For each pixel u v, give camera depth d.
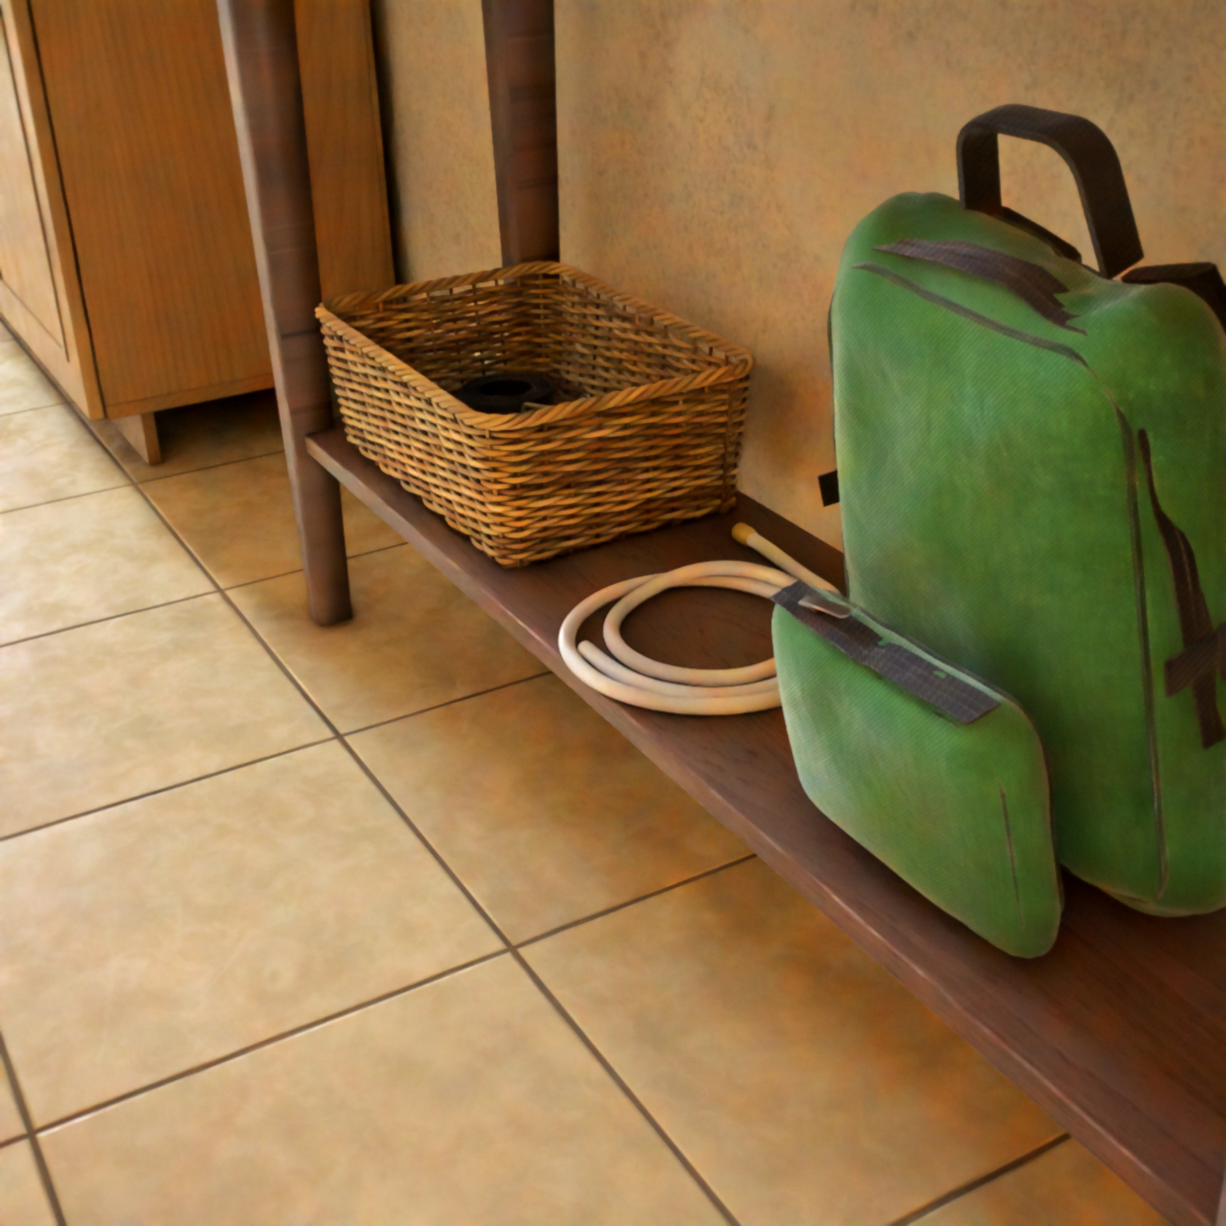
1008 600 0.743
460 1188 0.934
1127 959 0.796
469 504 1.201
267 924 1.154
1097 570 0.695
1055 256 0.714
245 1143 0.970
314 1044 1.044
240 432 2.027
